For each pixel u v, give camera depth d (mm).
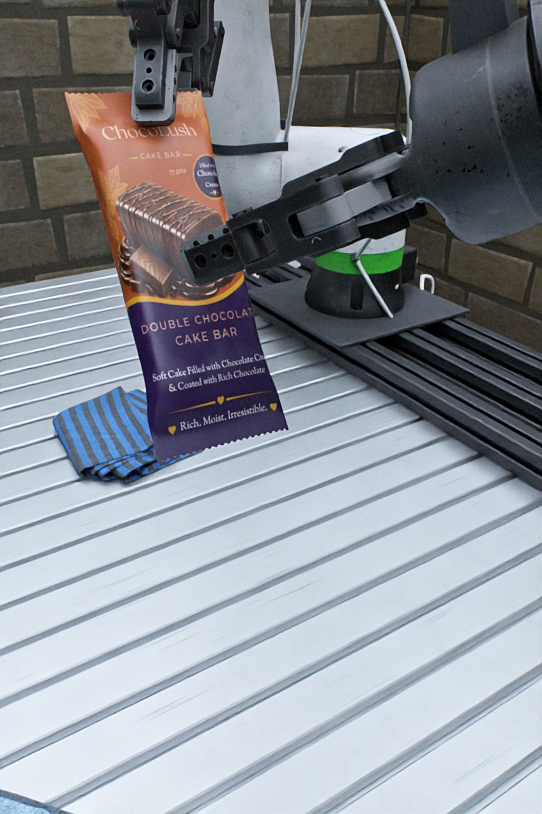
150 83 373
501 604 643
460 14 269
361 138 1000
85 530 724
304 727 533
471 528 734
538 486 790
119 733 527
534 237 2148
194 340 378
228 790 503
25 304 1240
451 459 842
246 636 607
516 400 896
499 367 1019
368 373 994
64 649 593
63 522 734
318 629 615
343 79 2306
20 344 1100
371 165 281
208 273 338
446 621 624
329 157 993
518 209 274
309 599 645
